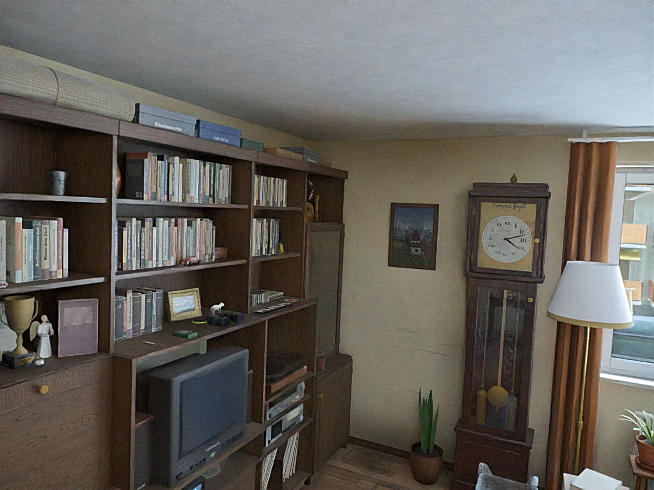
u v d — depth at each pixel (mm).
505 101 2284
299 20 1411
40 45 1746
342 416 3604
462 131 3141
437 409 3373
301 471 3247
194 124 2287
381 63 1784
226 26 1483
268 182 2986
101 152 1839
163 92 2401
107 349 1869
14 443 1531
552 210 3144
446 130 3129
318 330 3829
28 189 1870
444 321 3488
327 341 3797
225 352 2375
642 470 2608
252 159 2572
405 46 1592
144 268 2121
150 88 2329
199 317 2532
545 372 3202
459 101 2323
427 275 3530
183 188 2348
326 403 3333
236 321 2413
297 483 3103
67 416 1691
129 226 2033
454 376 3472
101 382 1809
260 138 3254
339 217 3707
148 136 1932
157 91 2385
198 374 2122
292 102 2502
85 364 1747
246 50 1702
